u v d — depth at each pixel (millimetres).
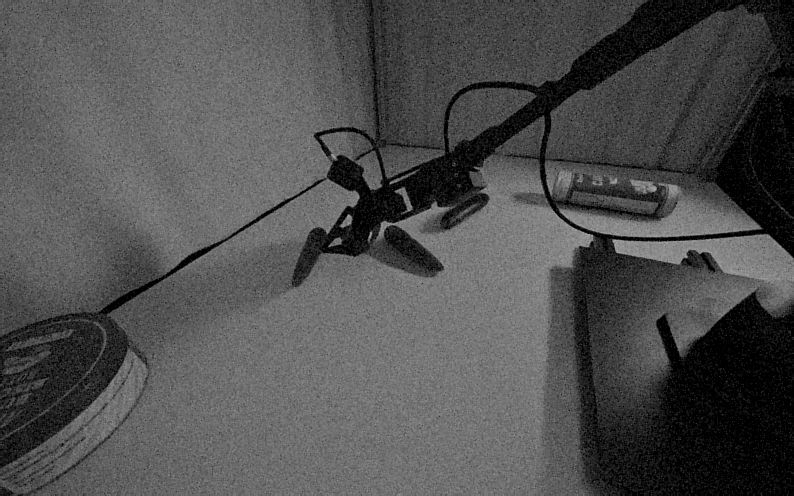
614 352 348
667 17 207
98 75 425
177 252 585
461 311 457
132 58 446
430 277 526
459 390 354
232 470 295
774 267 513
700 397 302
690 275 452
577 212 698
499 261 556
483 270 536
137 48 448
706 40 720
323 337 426
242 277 545
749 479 246
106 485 289
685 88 778
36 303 412
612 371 329
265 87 670
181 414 343
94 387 306
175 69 503
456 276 525
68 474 298
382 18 977
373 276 534
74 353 334
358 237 452
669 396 304
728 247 565
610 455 263
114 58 431
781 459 256
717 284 434
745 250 556
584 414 327
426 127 1139
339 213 739
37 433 269
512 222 671
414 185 441
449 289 499
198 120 556
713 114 784
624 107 863
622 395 306
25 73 359
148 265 533
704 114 794
